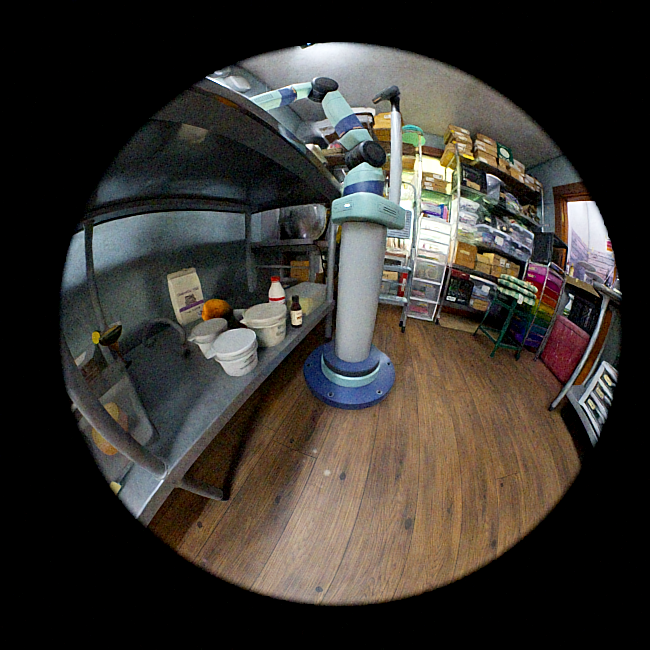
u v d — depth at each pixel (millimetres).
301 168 360
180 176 198
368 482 343
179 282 491
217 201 542
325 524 212
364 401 607
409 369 859
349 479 354
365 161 348
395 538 155
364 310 580
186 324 555
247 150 224
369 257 492
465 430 470
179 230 504
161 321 345
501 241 920
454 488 263
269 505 240
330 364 680
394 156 418
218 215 720
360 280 528
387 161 983
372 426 544
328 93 150
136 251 295
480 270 1116
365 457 427
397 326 1363
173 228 462
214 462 309
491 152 468
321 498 291
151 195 183
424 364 900
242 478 296
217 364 378
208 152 164
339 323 645
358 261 501
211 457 320
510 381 680
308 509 252
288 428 510
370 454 437
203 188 354
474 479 264
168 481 77
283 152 252
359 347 655
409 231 1046
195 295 582
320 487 324
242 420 499
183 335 415
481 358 943
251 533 135
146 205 197
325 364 716
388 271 1359
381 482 340
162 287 507
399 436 497
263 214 1027
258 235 1151
